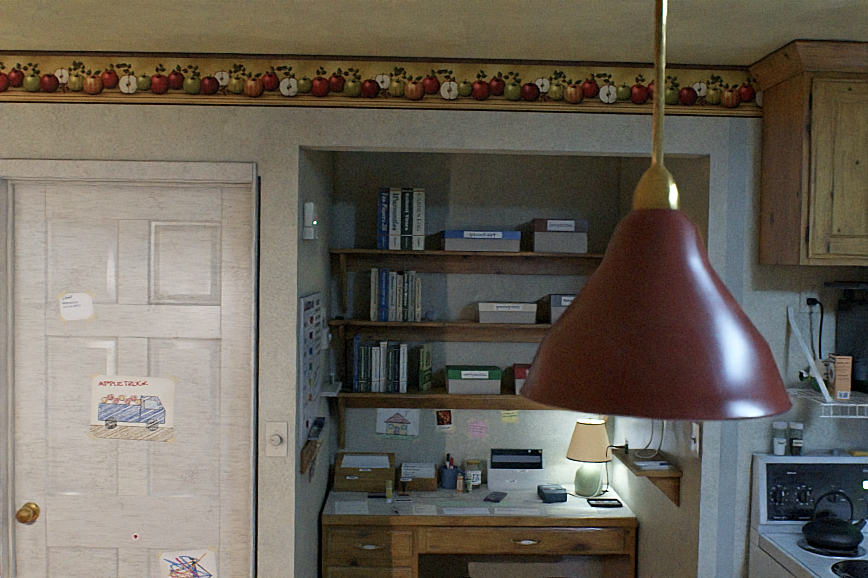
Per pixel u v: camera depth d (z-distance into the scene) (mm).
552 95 2825
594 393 882
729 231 2855
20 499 2914
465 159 4071
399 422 4106
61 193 2882
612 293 933
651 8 2214
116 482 2929
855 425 2888
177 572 2935
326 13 2315
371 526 3596
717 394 857
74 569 2932
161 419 2916
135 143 2798
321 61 2803
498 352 4107
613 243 978
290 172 2814
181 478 2930
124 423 2913
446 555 4134
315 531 3518
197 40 2622
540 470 4042
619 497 3907
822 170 2523
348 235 4071
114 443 2925
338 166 4058
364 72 2808
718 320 900
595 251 4101
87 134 2794
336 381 4093
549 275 4100
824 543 2606
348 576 3581
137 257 2896
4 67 2779
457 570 4138
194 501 2929
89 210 2886
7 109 2784
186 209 2894
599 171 4088
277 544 2855
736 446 2880
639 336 886
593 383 887
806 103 2535
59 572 2931
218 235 2909
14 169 2778
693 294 911
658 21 977
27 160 2778
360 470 3972
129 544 2928
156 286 2908
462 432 4116
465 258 4068
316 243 3395
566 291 4104
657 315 896
